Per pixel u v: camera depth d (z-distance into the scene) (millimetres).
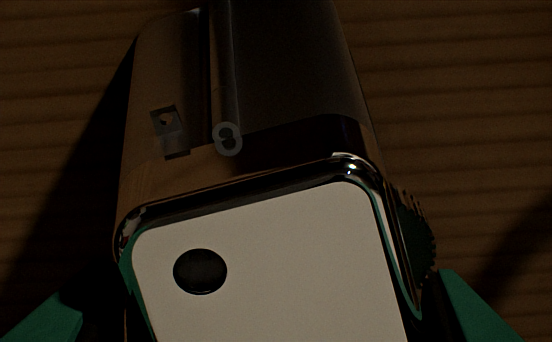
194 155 155
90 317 160
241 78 172
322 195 146
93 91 211
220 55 175
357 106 161
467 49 210
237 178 147
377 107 214
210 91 175
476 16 207
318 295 151
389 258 149
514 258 228
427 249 156
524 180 221
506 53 210
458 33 209
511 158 219
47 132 214
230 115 157
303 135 151
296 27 183
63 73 209
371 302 152
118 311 178
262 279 150
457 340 155
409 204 154
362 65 211
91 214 221
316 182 145
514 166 220
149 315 152
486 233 225
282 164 146
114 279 175
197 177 149
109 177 218
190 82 176
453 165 219
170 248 148
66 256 224
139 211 147
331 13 193
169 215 146
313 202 146
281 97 163
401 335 154
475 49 210
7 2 204
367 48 209
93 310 163
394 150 218
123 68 209
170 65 184
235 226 147
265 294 151
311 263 149
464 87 213
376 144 155
